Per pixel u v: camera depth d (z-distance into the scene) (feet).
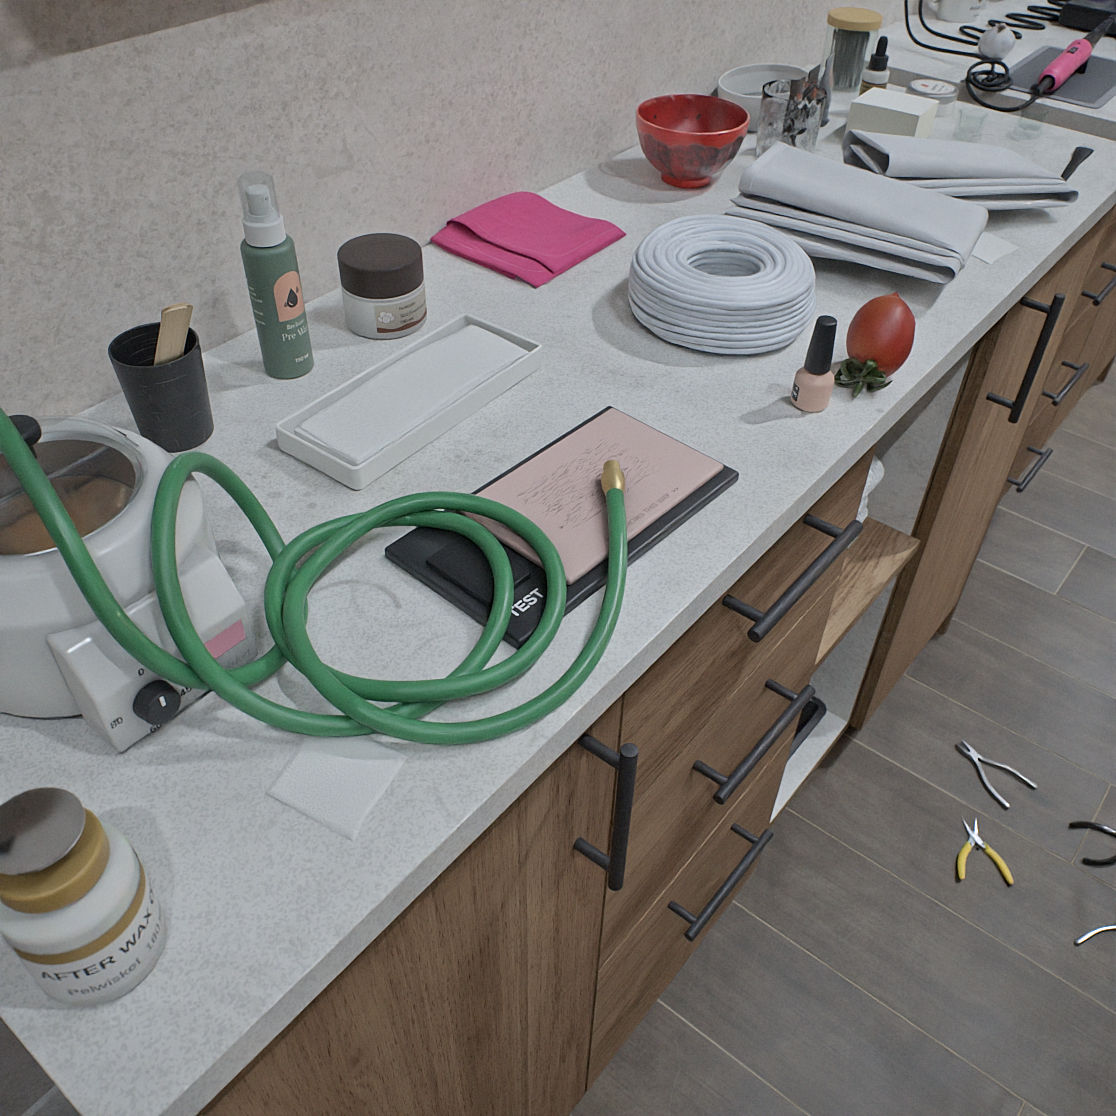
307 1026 1.837
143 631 1.834
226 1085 1.698
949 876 5.042
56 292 2.510
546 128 3.677
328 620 2.164
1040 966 4.711
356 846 1.770
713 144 3.626
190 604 1.892
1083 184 3.962
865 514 4.307
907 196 3.337
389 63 2.996
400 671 2.064
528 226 3.500
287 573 2.145
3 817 1.407
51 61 2.259
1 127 2.239
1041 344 3.803
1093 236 4.345
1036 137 4.321
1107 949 4.774
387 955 1.970
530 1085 3.276
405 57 3.032
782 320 2.919
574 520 2.338
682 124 3.933
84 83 2.337
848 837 5.194
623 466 2.490
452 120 3.297
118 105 2.422
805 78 3.978
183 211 2.685
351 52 2.874
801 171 3.402
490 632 2.056
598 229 3.473
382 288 2.883
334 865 1.742
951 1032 4.479
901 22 5.546
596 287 3.260
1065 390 5.992
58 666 1.827
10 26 2.162
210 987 1.582
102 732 1.870
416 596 2.222
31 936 1.404
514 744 1.937
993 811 5.324
